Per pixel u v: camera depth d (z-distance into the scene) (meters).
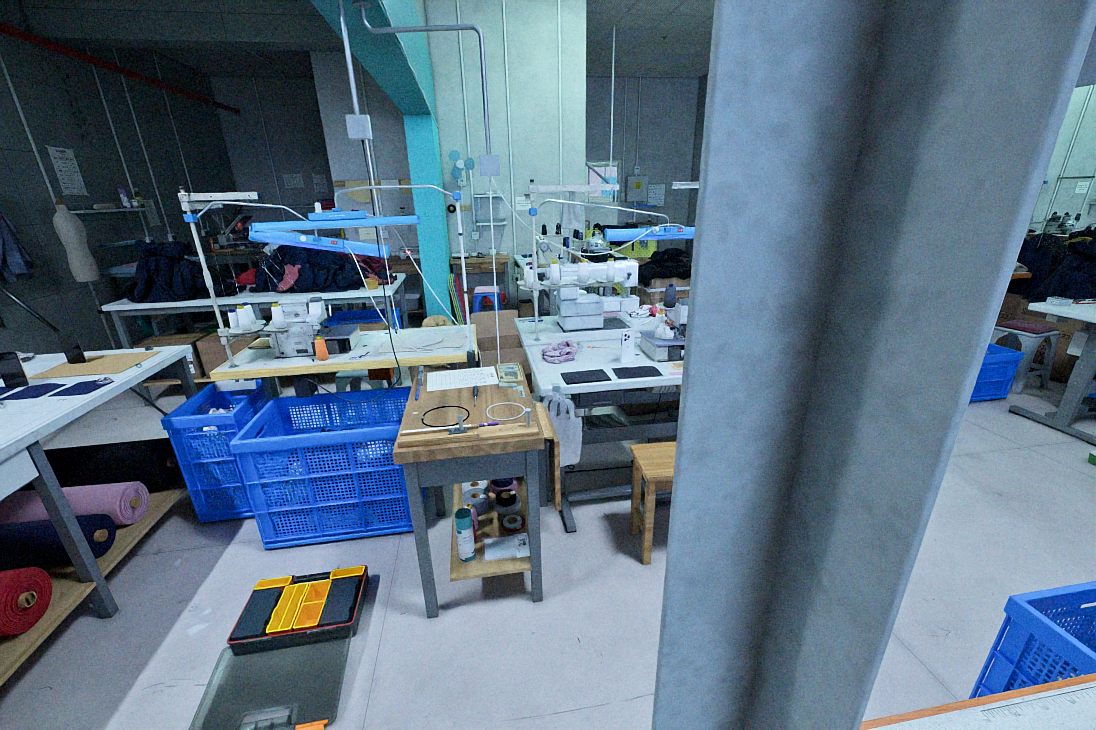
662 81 9.447
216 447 2.211
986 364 3.228
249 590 1.886
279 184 7.882
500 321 3.852
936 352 0.079
